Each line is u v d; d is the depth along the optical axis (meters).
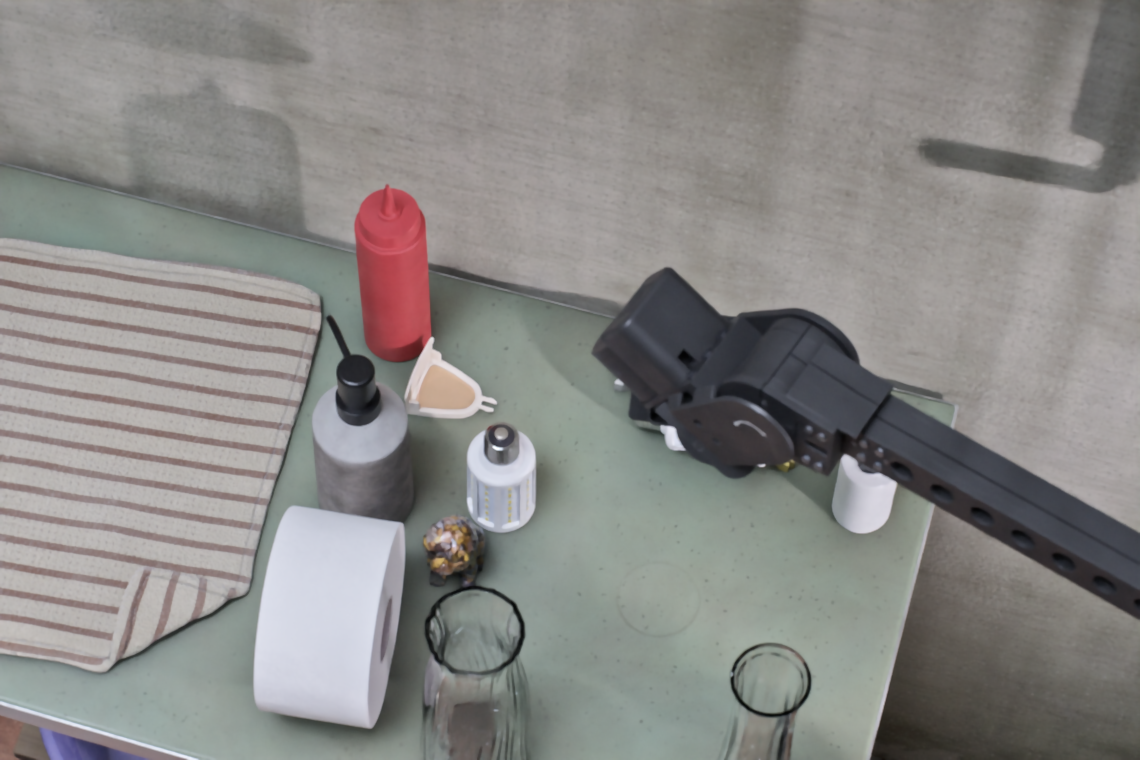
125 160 2.367
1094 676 2.660
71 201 2.380
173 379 2.293
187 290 2.331
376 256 2.183
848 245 2.187
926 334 2.259
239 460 2.257
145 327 2.316
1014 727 2.793
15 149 2.399
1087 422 2.301
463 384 2.297
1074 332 2.201
